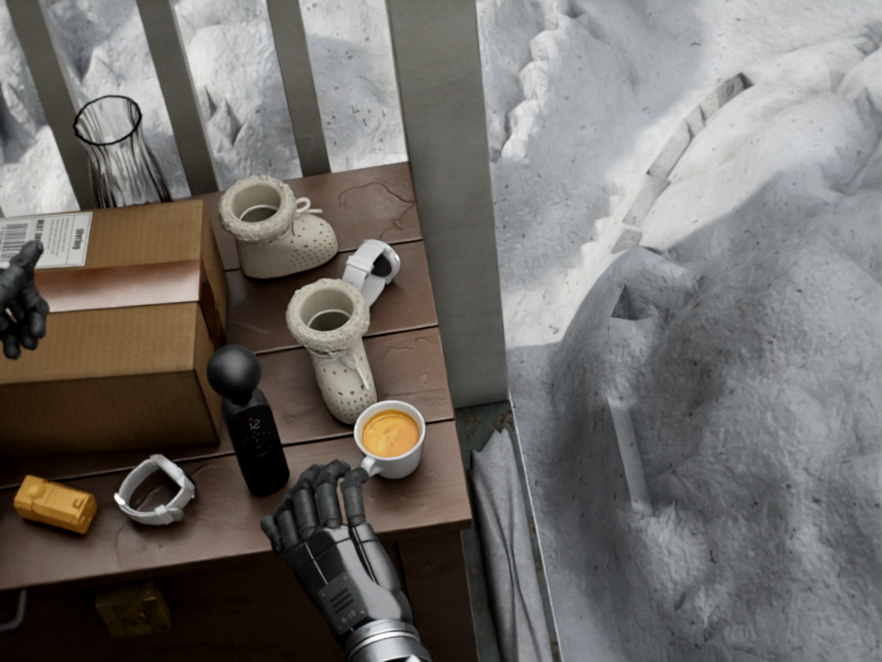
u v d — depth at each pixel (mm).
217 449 1631
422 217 1938
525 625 2035
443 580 1666
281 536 1385
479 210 1942
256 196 1711
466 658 1813
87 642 1692
